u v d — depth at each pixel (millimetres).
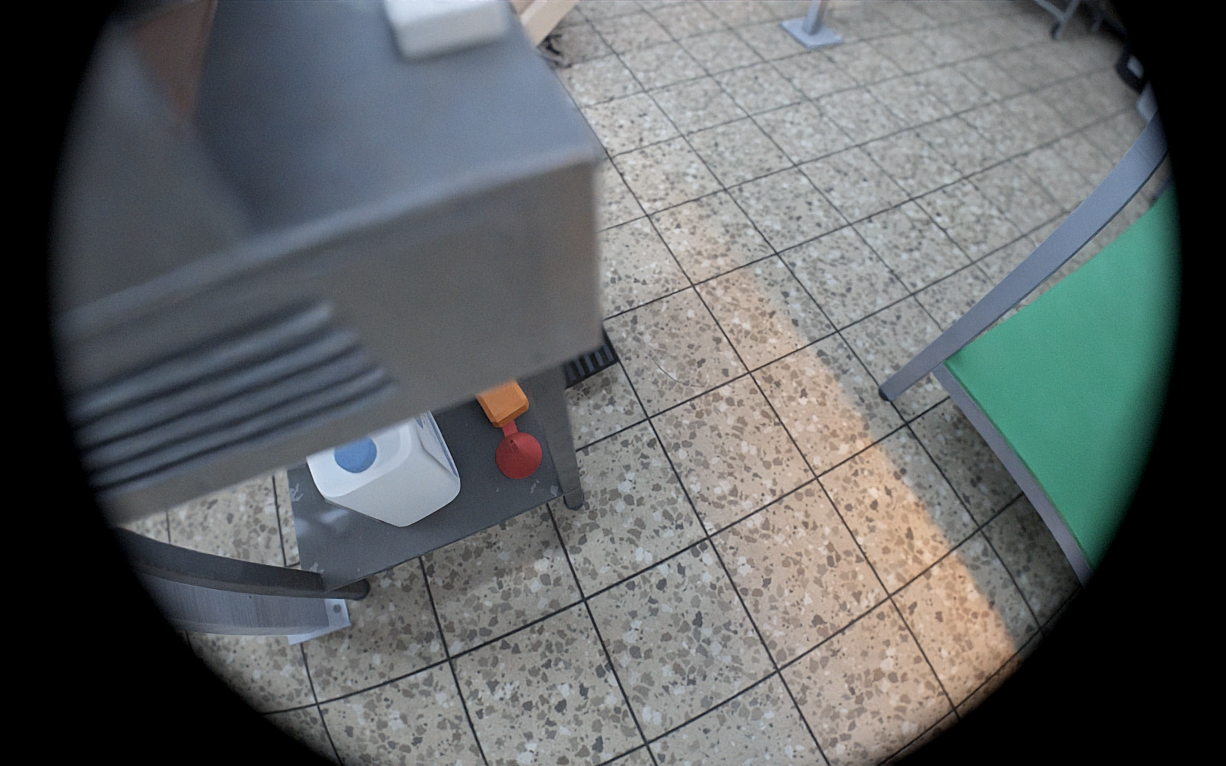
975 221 1351
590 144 188
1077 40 2099
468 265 206
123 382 163
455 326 237
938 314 1170
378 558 699
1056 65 1916
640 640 787
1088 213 542
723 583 840
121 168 114
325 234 164
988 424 794
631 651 777
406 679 736
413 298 207
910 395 1049
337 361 218
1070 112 1710
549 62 1733
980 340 869
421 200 172
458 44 224
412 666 749
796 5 2041
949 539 876
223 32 238
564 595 826
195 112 198
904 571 846
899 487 936
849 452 977
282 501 891
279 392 206
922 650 765
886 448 982
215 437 211
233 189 171
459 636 781
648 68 1724
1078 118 1692
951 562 851
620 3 1994
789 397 1044
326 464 547
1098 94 1817
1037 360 846
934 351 863
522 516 900
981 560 850
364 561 695
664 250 1263
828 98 1656
